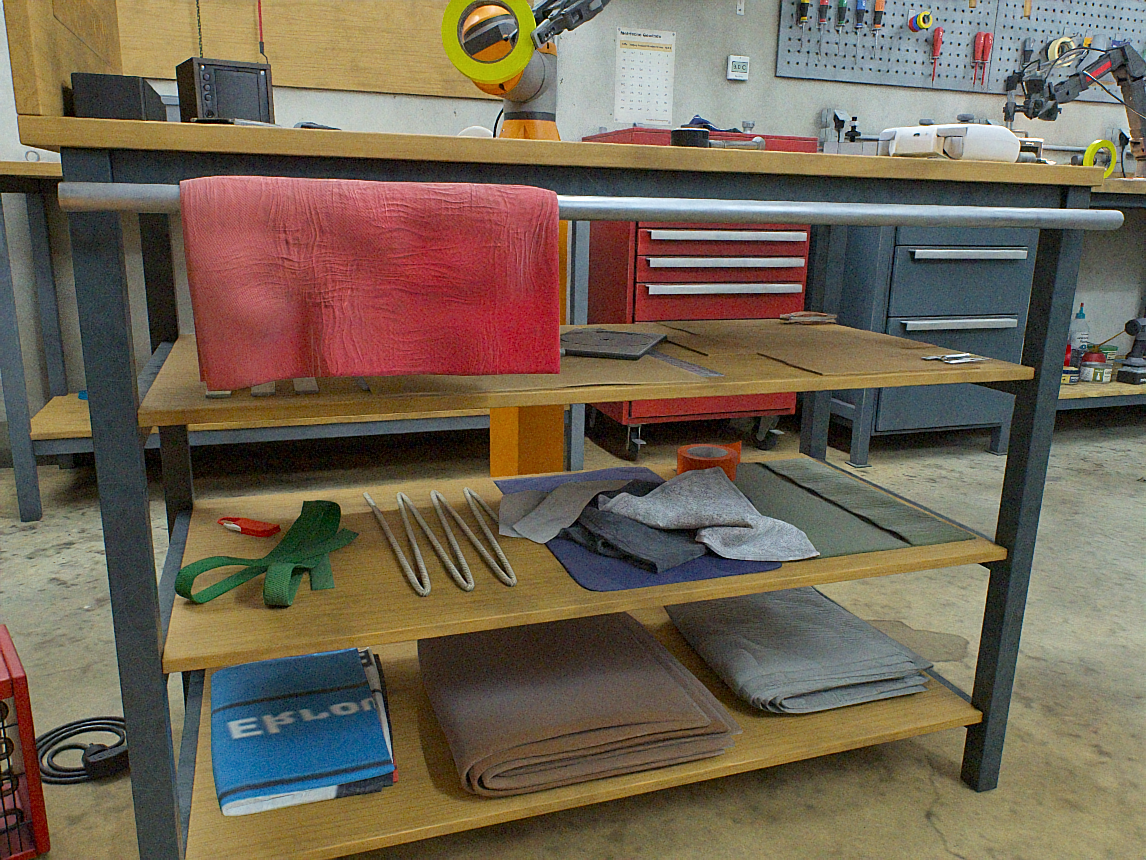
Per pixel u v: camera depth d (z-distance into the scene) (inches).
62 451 85.89
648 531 44.31
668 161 33.76
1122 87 116.04
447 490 52.76
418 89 106.44
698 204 32.84
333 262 28.75
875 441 122.90
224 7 97.81
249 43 99.43
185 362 39.50
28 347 99.82
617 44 113.56
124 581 31.23
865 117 127.79
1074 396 119.51
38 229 95.56
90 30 36.05
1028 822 46.42
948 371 41.71
